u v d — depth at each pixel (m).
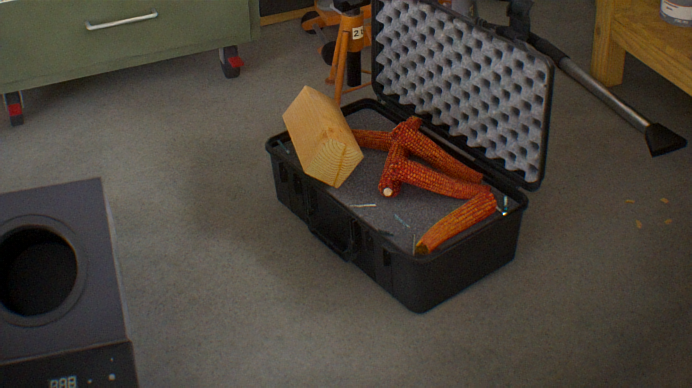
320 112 1.935
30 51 2.240
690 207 1.995
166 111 2.427
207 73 2.594
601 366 1.616
